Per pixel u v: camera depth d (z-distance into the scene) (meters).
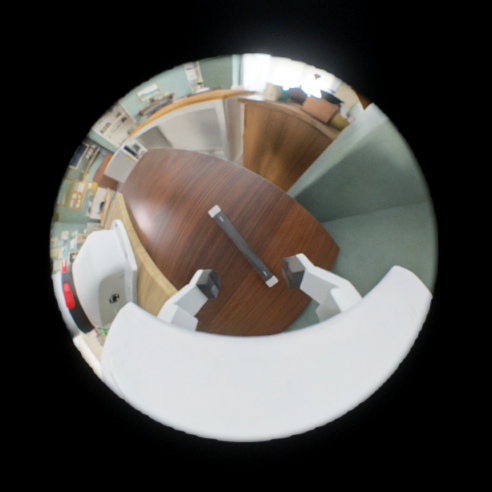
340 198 0.104
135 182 0.081
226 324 0.101
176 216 0.091
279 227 0.096
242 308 0.100
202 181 0.089
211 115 0.240
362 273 0.060
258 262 0.090
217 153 0.887
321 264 0.100
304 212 0.095
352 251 0.090
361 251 0.073
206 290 0.054
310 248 0.098
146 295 0.078
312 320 0.094
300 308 0.103
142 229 0.089
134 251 0.074
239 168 0.090
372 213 0.057
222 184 0.091
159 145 0.416
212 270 0.063
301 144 0.197
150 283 0.077
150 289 0.078
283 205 0.094
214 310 0.099
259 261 0.091
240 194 0.092
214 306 0.099
